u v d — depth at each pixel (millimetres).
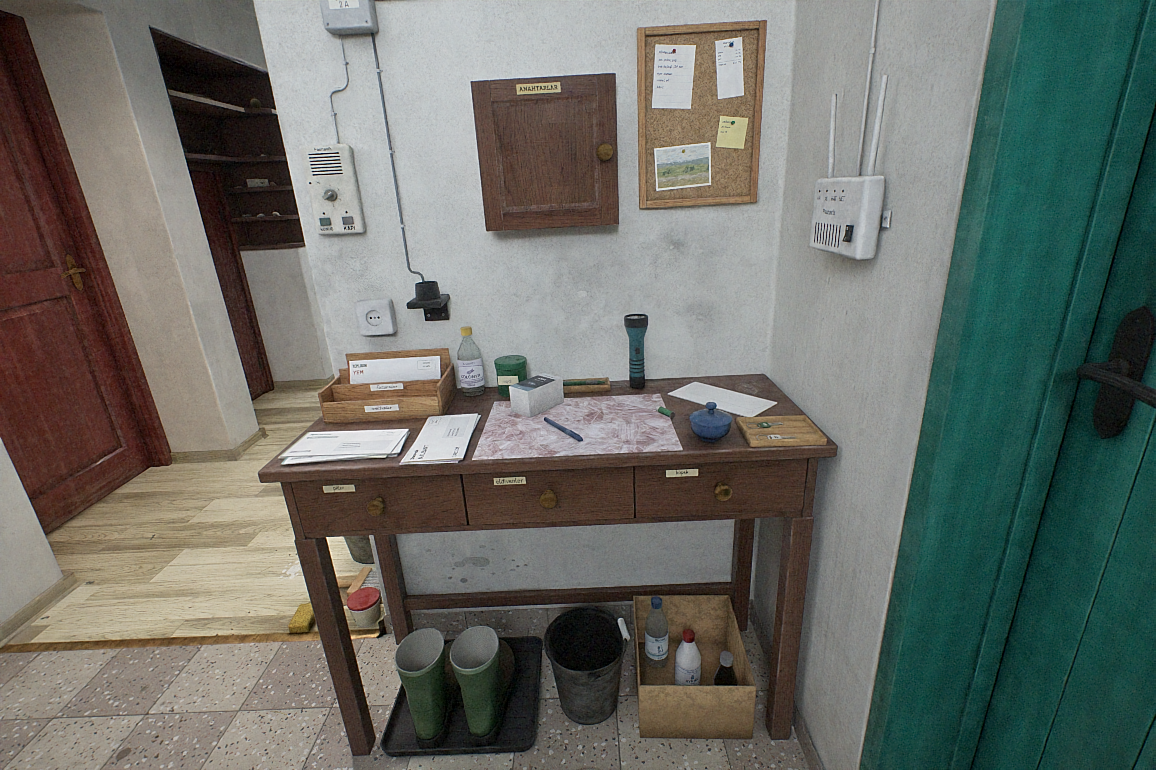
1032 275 650
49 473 2318
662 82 1160
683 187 1231
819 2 1018
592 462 1008
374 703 1448
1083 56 572
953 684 871
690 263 1303
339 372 1294
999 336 676
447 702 1378
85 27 2234
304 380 3962
